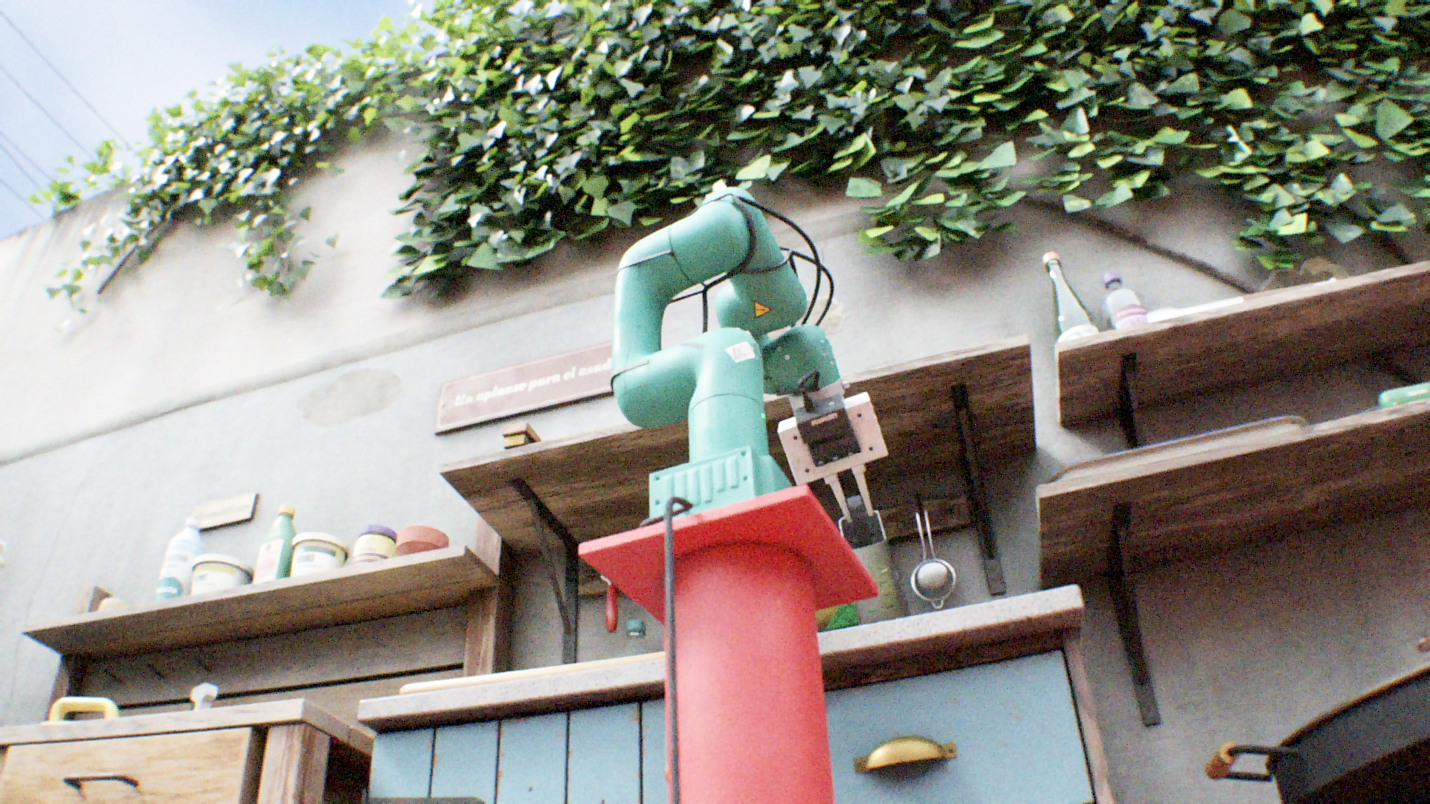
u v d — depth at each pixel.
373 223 2.706
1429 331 1.529
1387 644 1.325
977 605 1.055
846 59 2.372
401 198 2.579
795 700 0.796
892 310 1.975
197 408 2.503
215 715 1.217
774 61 2.559
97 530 2.364
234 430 2.400
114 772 1.212
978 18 2.333
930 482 1.733
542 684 1.159
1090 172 2.017
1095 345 1.530
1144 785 1.340
